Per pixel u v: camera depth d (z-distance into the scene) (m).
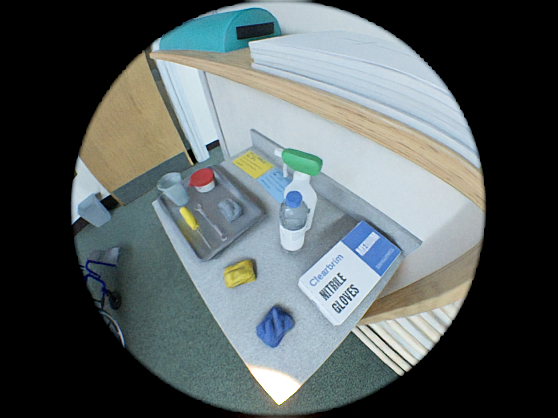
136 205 1.824
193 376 0.967
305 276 0.406
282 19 0.360
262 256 0.507
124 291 1.289
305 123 0.519
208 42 0.315
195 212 0.604
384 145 0.142
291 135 0.599
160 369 0.972
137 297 1.265
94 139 1.259
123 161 1.560
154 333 1.117
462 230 0.325
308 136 0.541
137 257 1.468
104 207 1.698
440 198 0.336
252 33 0.290
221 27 0.279
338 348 1.049
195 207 0.612
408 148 0.128
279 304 0.432
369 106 0.140
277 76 0.194
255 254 0.512
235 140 0.981
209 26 0.301
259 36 0.300
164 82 1.417
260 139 0.734
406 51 0.180
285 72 0.186
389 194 0.435
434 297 0.315
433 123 0.114
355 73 0.134
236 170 0.725
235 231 0.554
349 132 0.425
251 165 0.737
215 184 0.678
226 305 0.435
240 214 0.585
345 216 0.574
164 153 1.808
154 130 1.605
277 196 0.633
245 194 0.608
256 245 0.528
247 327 0.404
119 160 1.528
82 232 1.638
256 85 0.221
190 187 0.675
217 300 0.442
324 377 0.956
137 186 1.798
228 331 0.399
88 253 1.488
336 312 0.359
